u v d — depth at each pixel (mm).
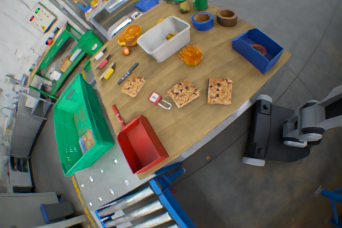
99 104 851
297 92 947
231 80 410
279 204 754
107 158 729
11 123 1717
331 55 765
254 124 900
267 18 1246
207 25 488
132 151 454
